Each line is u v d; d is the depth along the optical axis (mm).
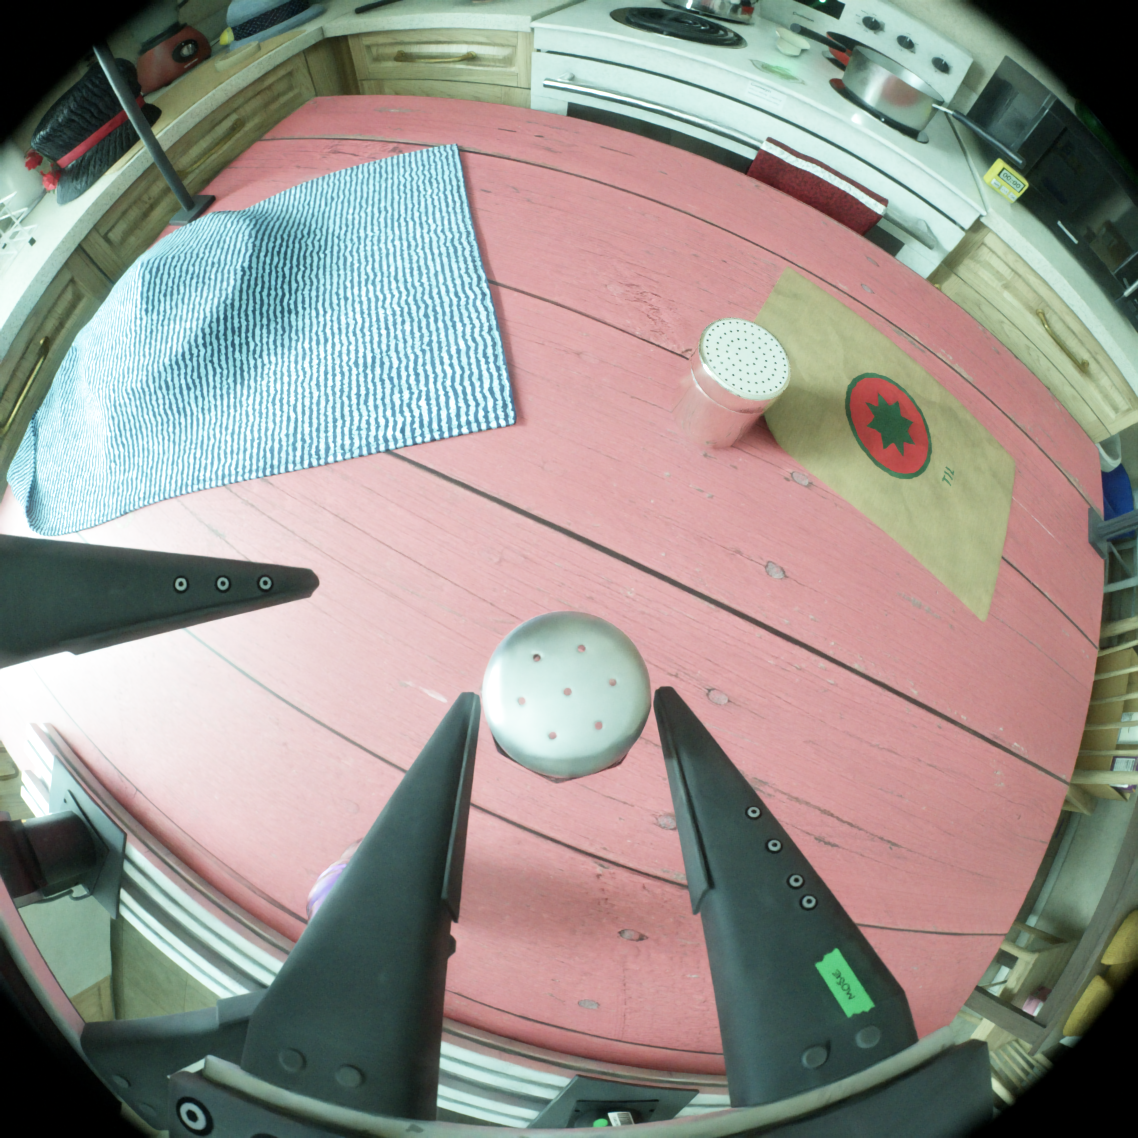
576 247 457
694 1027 323
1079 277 416
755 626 395
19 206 325
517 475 408
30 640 59
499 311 437
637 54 470
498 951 336
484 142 493
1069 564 428
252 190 474
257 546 388
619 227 466
